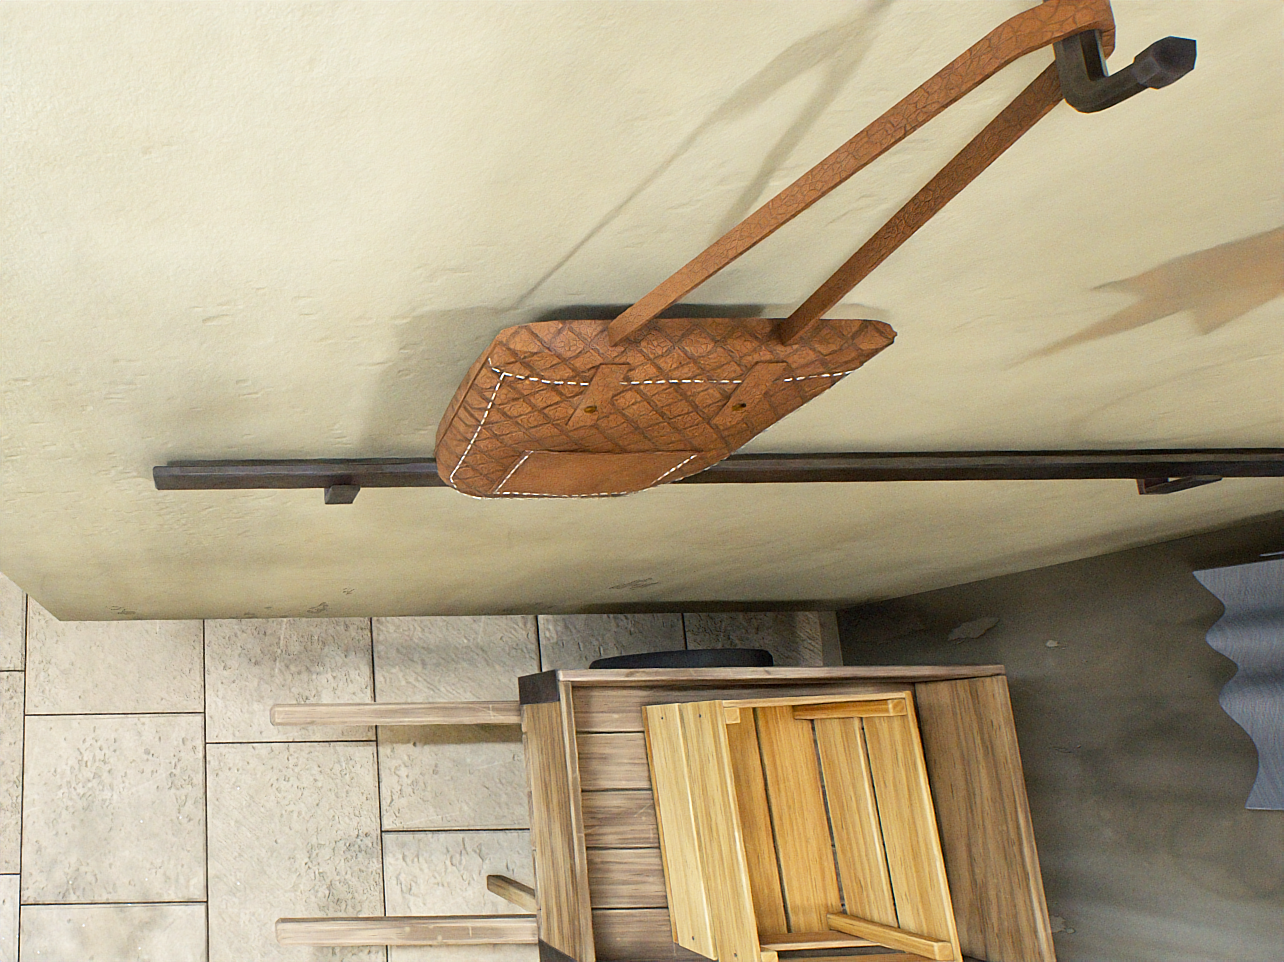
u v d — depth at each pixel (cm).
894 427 72.2
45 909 168.9
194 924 168.5
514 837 171.6
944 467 75.9
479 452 54.0
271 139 36.6
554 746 119.3
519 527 104.7
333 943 126.3
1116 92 23.5
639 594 155.3
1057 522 105.9
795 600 164.8
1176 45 22.1
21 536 105.6
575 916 113.2
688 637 179.0
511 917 128.4
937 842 107.5
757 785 127.3
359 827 171.8
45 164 38.0
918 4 30.3
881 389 64.2
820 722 126.3
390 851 171.0
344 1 29.8
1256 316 53.6
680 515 100.1
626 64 32.8
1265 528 106.2
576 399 46.7
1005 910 116.4
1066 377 62.4
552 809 120.2
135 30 30.9
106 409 65.9
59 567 124.4
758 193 40.7
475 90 34.0
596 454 52.9
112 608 162.7
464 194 40.5
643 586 147.1
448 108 35.0
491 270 47.1
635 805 127.7
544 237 44.1
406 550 116.5
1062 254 46.3
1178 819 116.2
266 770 173.7
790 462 75.6
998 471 77.2
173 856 170.7
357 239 44.0
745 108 35.2
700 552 120.4
